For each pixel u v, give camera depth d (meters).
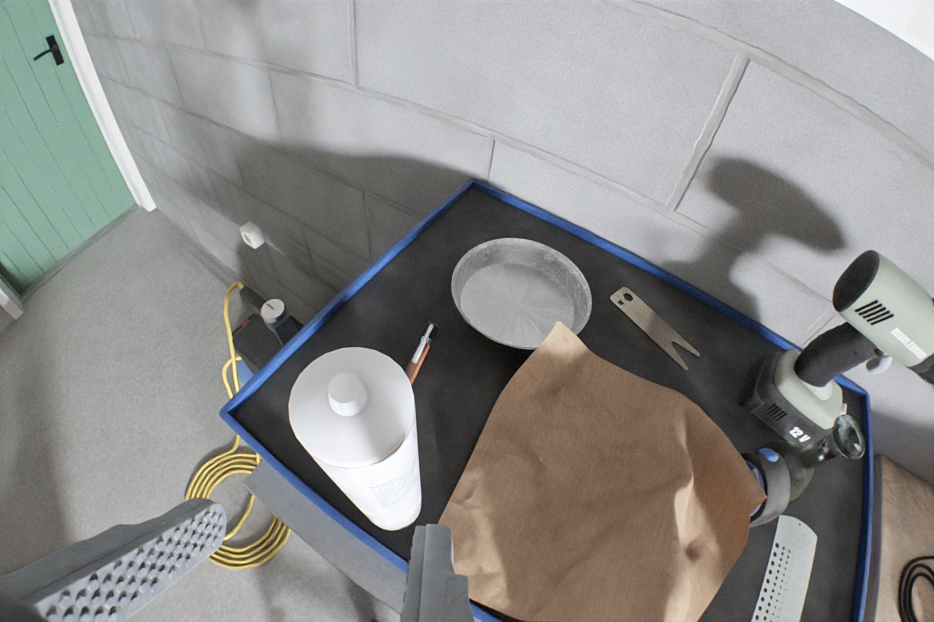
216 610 0.865
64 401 1.155
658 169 0.423
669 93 0.359
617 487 0.327
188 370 1.338
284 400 0.355
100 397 1.201
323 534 0.312
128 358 1.325
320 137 0.715
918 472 0.407
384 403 0.140
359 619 0.925
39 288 1.461
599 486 0.329
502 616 0.260
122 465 1.069
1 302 1.227
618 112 0.405
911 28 0.179
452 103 0.516
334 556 0.302
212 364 1.369
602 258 0.517
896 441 0.412
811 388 0.332
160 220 1.832
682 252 0.473
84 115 1.382
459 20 0.424
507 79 0.450
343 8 0.487
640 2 0.312
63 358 1.265
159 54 0.837
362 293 0.444
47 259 1.505
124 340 1.371
